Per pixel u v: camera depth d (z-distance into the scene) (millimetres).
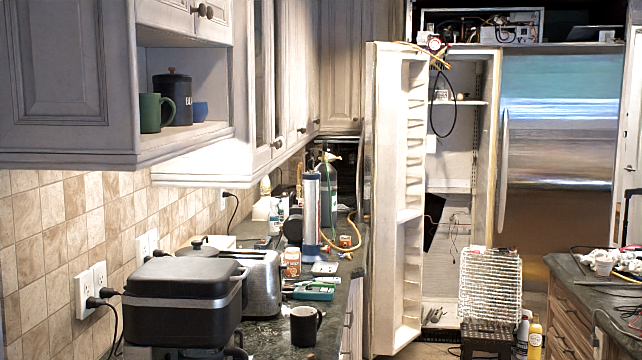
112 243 1754
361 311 3296
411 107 3564
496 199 3718
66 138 1200
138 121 1189
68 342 1523
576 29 3577
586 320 2263
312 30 3638
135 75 1171
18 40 1183
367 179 3311
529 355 3617
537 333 3574
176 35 1461
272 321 1944
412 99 3541
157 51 1938
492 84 3684
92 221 1631
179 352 1335
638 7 4142
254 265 1924
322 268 2469
